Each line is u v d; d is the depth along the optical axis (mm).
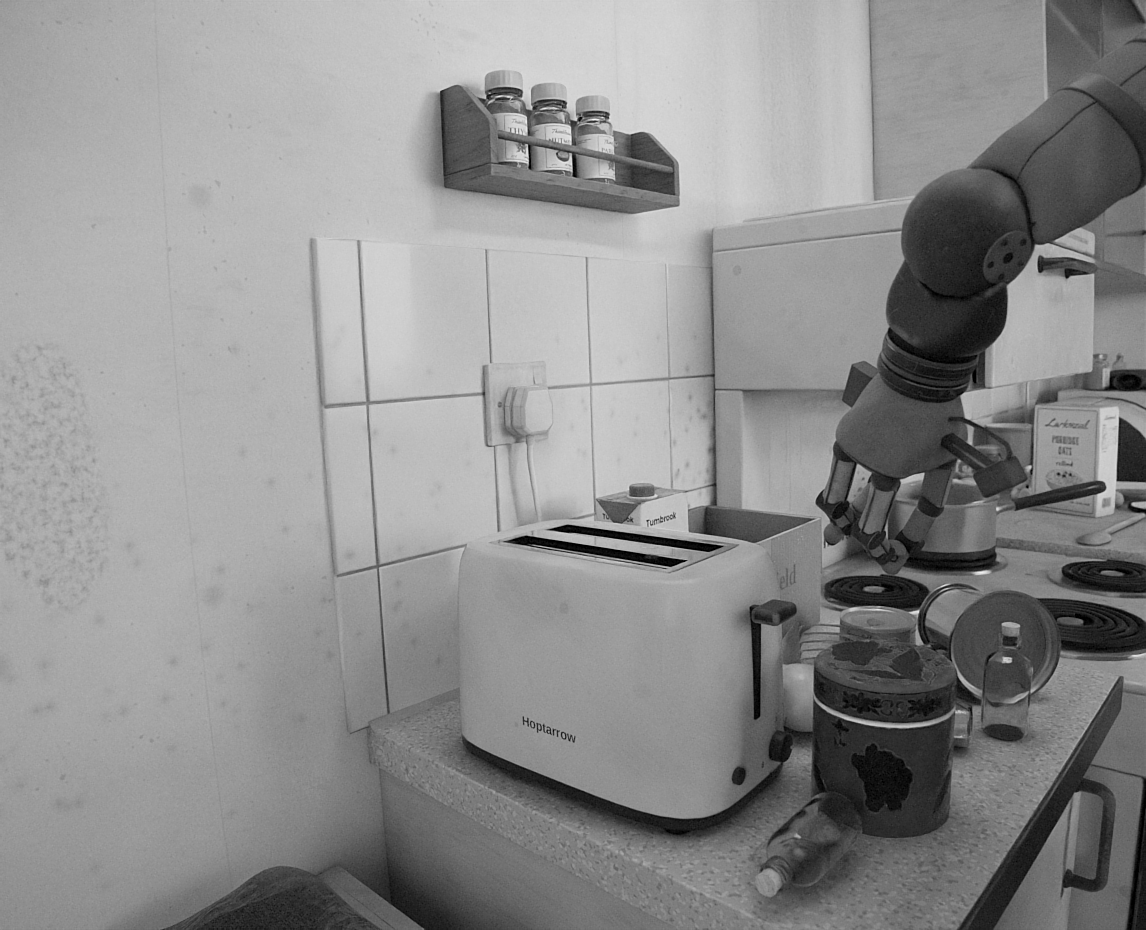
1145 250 2097
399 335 796
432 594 842
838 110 1425
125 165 614
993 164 473
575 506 986
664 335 1089
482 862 708
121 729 635
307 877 663
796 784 657
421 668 837
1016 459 498
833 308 1030
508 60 881
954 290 480
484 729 704
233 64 668
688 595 578
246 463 700
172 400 652
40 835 593
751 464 1165
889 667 594
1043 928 780
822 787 605
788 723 727
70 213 589
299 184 719
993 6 1348
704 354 1156
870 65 1512
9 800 578
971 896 503
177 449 657
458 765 715
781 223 1065
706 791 586
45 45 567
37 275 576
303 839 756
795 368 1076
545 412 889
